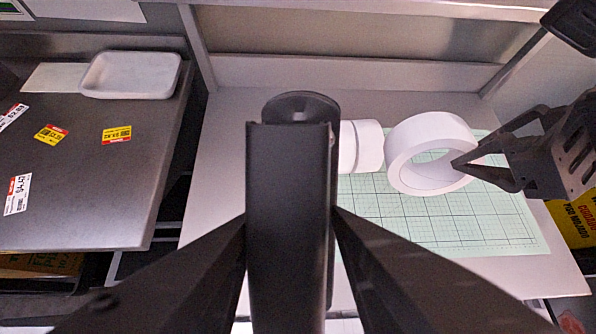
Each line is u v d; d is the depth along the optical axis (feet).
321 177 0.251
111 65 1.741
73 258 3.014
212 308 0.239
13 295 2.888
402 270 0.179
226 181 1.585
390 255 0.200
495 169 0.761
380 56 1.928
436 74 1.967
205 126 1.790
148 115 1.563
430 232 1.500
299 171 0.250
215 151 1.691
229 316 0.242
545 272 1.434
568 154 0.535
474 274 0.168
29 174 1.307
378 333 0.220
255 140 0.255
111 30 1.650
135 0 0.937
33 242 1.145
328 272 0.469
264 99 1.961
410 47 1.865
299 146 0.248
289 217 0.256
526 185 0.596
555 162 0.510
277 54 1.877
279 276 0.268
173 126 1.543
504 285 1.383
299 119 0.339
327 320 1.274
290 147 0.250
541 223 1.591
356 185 1.626
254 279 0.275
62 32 1.616
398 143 0.932
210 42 1.764
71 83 1.645
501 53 1.939
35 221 1.193
